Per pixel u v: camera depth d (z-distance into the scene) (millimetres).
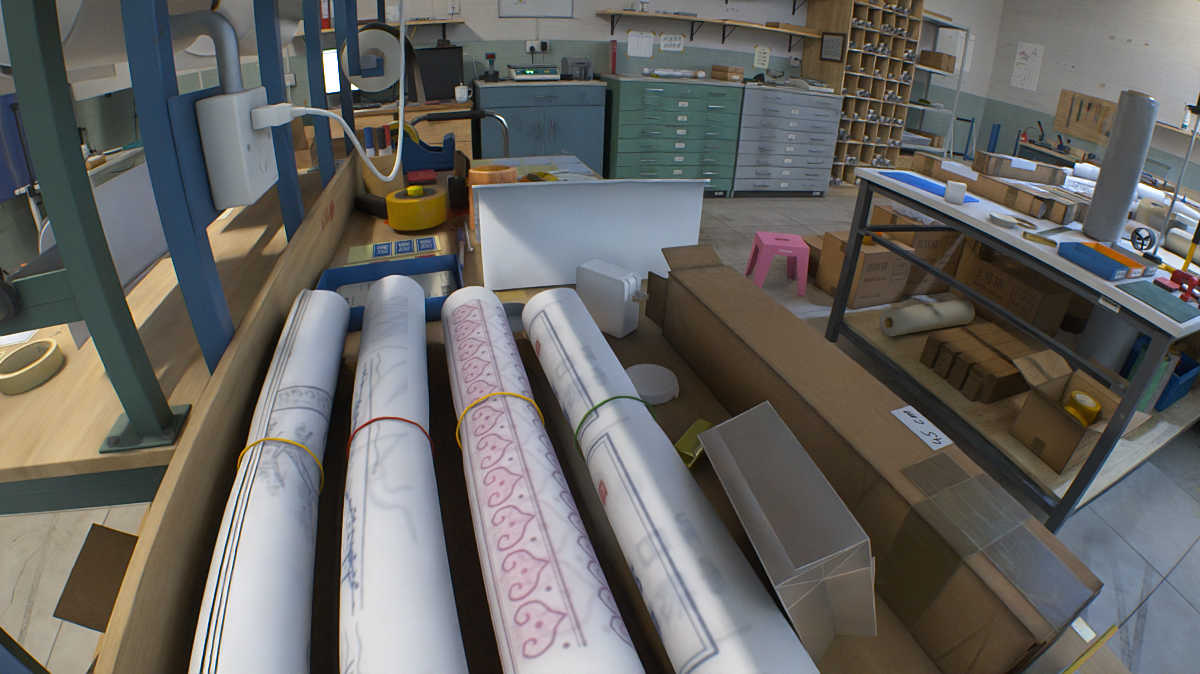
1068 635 263
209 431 293
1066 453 1256
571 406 369
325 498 359
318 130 800
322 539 327
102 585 621
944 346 1693
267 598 209
